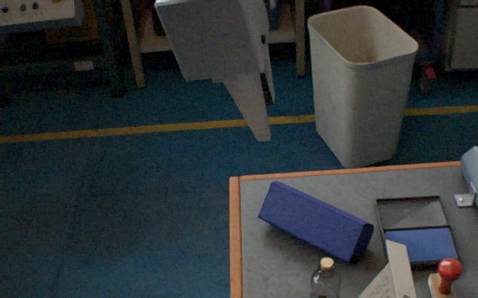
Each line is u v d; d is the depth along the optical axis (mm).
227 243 2031
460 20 2417
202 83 2808
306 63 2889
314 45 2177
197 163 2364
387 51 2213
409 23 2742
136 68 2727
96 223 2140
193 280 1916
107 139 2522
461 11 2390
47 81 2926
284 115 2573
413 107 2563
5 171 2400
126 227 2117
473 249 859
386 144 2230
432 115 2511
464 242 871
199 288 1889
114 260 1999
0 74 2665
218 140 2468
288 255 878
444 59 2628
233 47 339
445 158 2292
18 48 2772
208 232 2076
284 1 2999
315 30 2119
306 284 835
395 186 975
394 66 1985
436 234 870
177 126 2560
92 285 1919
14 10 2341
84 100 2767
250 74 378
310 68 2852
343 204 952
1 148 2524
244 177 1017
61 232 2113
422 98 2611
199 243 2039
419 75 2610
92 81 2892
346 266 854
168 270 1954
